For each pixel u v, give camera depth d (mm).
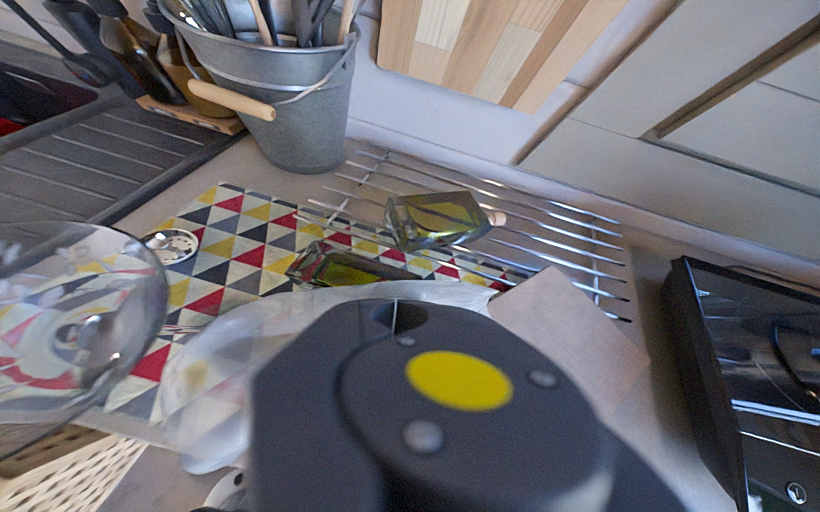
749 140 241
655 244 417
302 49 187
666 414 269
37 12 359
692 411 258
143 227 273
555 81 245
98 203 276
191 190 309
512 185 422
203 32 173
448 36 234
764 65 203
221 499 245
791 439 215
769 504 192
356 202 347
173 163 323
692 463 247
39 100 430
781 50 194
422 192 381
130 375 204
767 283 320
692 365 266
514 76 250
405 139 392
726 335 262
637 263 385
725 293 296
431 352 51
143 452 266
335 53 206
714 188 312
